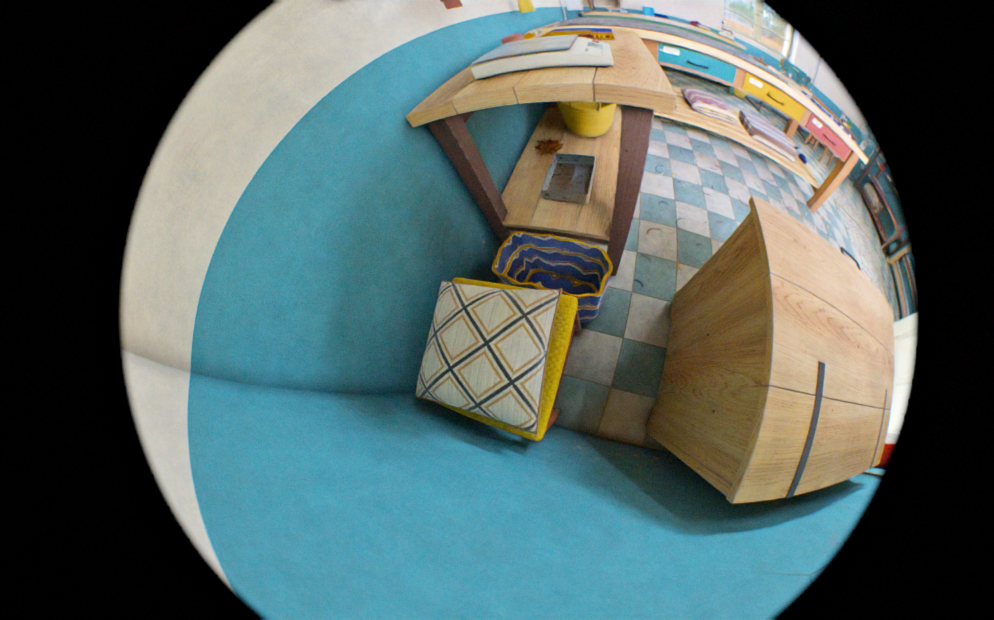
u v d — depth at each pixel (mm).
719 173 885
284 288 250
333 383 378
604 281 615
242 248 157
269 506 62
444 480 266
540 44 237
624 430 744
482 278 923
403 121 353
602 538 190
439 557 121
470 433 498
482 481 298
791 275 198
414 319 606
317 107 169
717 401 326
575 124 750
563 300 510
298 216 240
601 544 177
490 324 438
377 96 260
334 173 273
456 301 476
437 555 123
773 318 203
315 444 194
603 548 169
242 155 94
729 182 854
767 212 233
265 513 52
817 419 116
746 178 820
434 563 111
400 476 233
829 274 152
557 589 102
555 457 482
